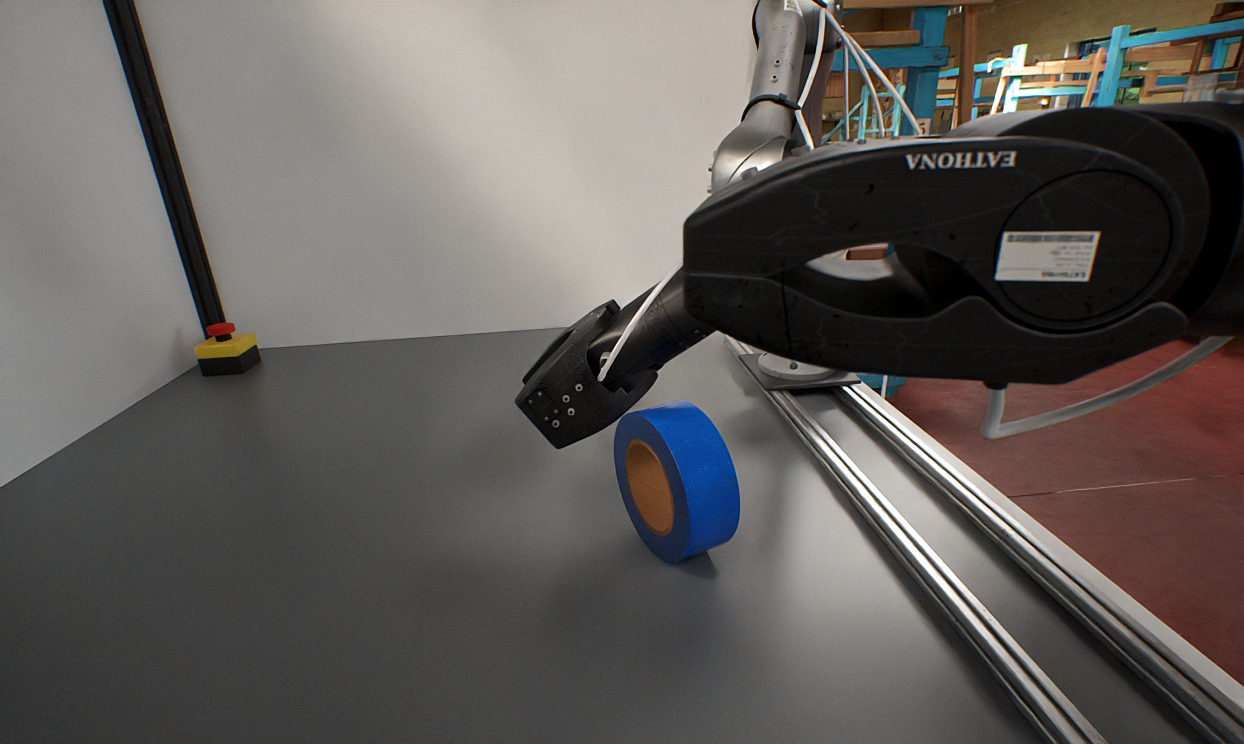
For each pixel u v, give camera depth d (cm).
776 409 80.5
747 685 40.7
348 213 109.4
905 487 61.9
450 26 100.3
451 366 102.2
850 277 21.1
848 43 57.7
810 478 64.3
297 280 112.8
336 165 106.4
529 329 119.9
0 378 71.8
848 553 52.8
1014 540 50.4
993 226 15.1
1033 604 46.2
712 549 54.2
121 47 95.0
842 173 15.7
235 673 43.7
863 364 17.2
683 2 101.9
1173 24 626.6
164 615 49.7
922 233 15.6
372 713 40.1
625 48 103.6
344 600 50.3
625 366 54.1
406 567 53.9
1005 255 15.3
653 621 46.5
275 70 100.5
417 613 48.5
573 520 59.3
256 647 46.0
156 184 102.0
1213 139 15.6
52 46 82.9
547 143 108.0
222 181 105.8
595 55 103.6
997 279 15.5
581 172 110.2
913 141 15.8
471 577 52.2
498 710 39.9
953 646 42.9
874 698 39.3
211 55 99.0
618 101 106.5
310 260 111.7
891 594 47.9
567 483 65.7
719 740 37.1
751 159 48.4
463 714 39.7
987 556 51.5
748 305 18.0
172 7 96.2
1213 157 15.6
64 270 82.1
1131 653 40.5
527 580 51.5
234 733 39.2
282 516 62.4
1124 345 15.4
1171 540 180.3
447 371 100.0
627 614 47.3
